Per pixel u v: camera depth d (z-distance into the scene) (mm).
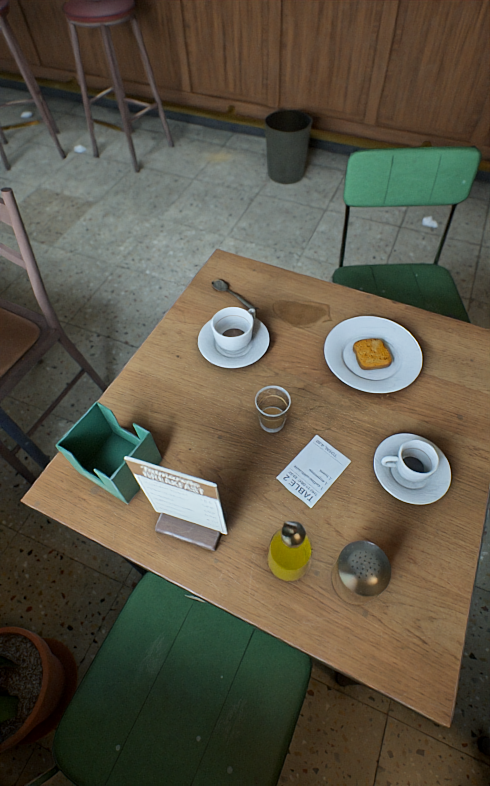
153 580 944
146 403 848
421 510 721
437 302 1386
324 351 913
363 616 635
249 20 2368
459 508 722
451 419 817
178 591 928
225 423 820
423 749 1116
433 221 2309
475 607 1297
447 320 956
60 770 778
